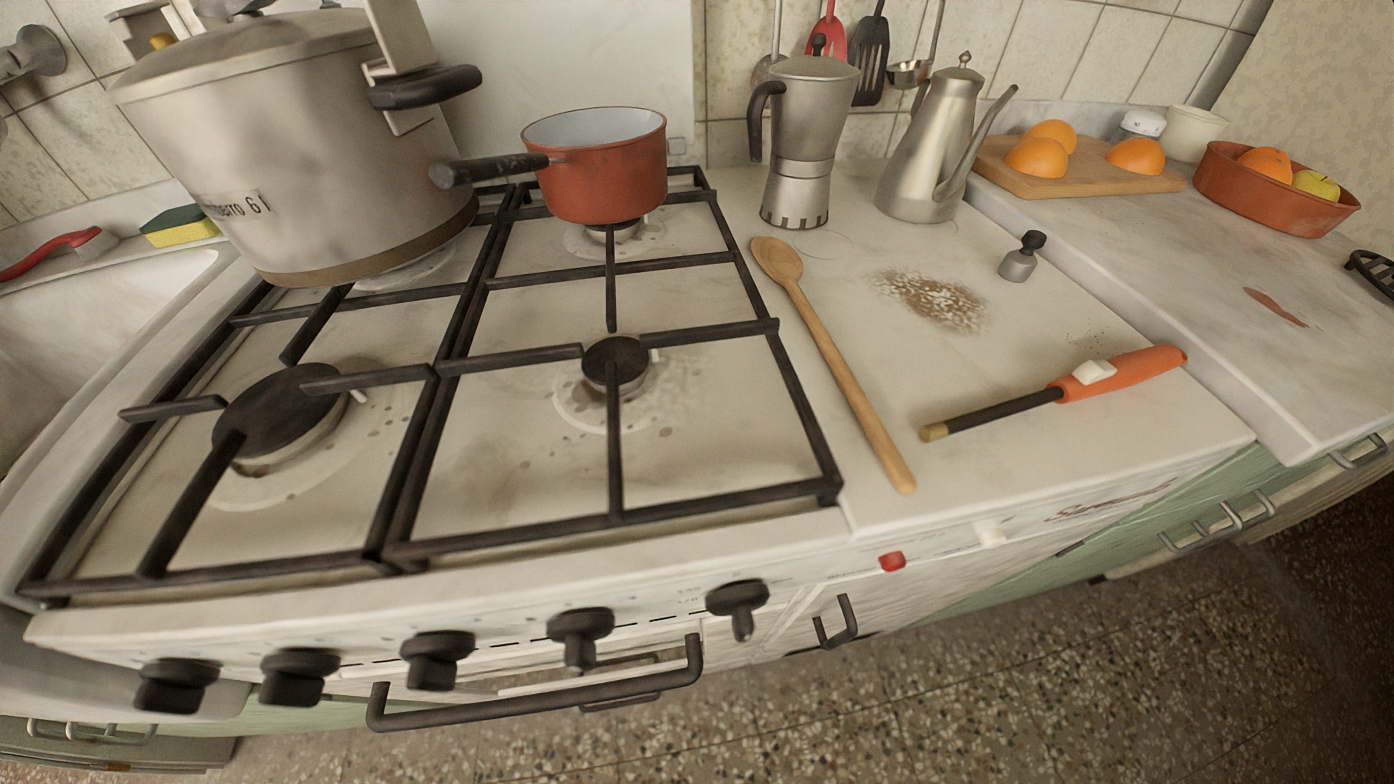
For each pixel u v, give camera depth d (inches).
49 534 7.41
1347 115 15.54
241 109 8.80
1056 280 14.50
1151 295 12.63
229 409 10.21
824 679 33.11
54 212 16.89
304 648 8.60
